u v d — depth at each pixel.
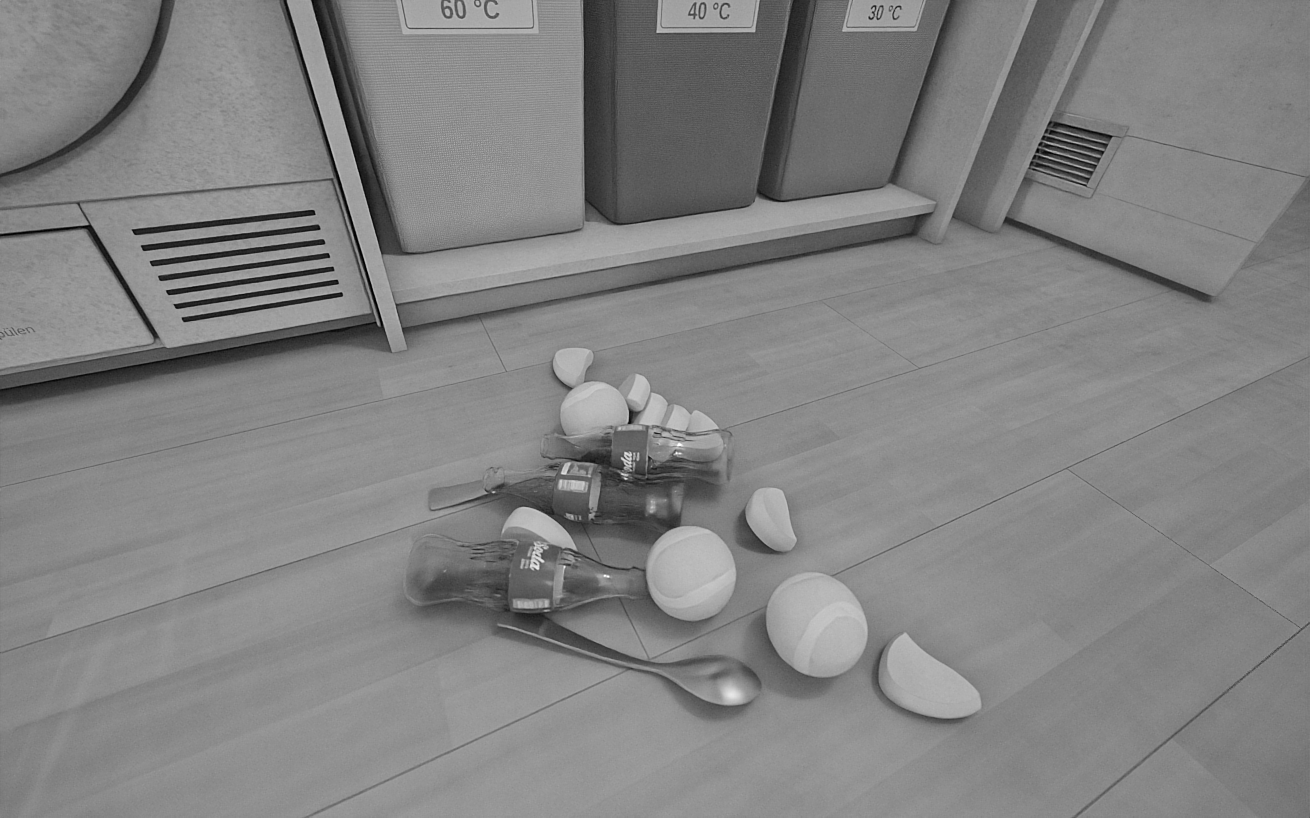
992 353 0.728
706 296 0.822
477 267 0.716
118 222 0.522
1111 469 0.564
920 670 0.374
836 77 0.848
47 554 0.442
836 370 0.684
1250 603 0.448
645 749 0.349
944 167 0.958
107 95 0.445
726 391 0.642
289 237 0.591
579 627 0.411
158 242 0.544
